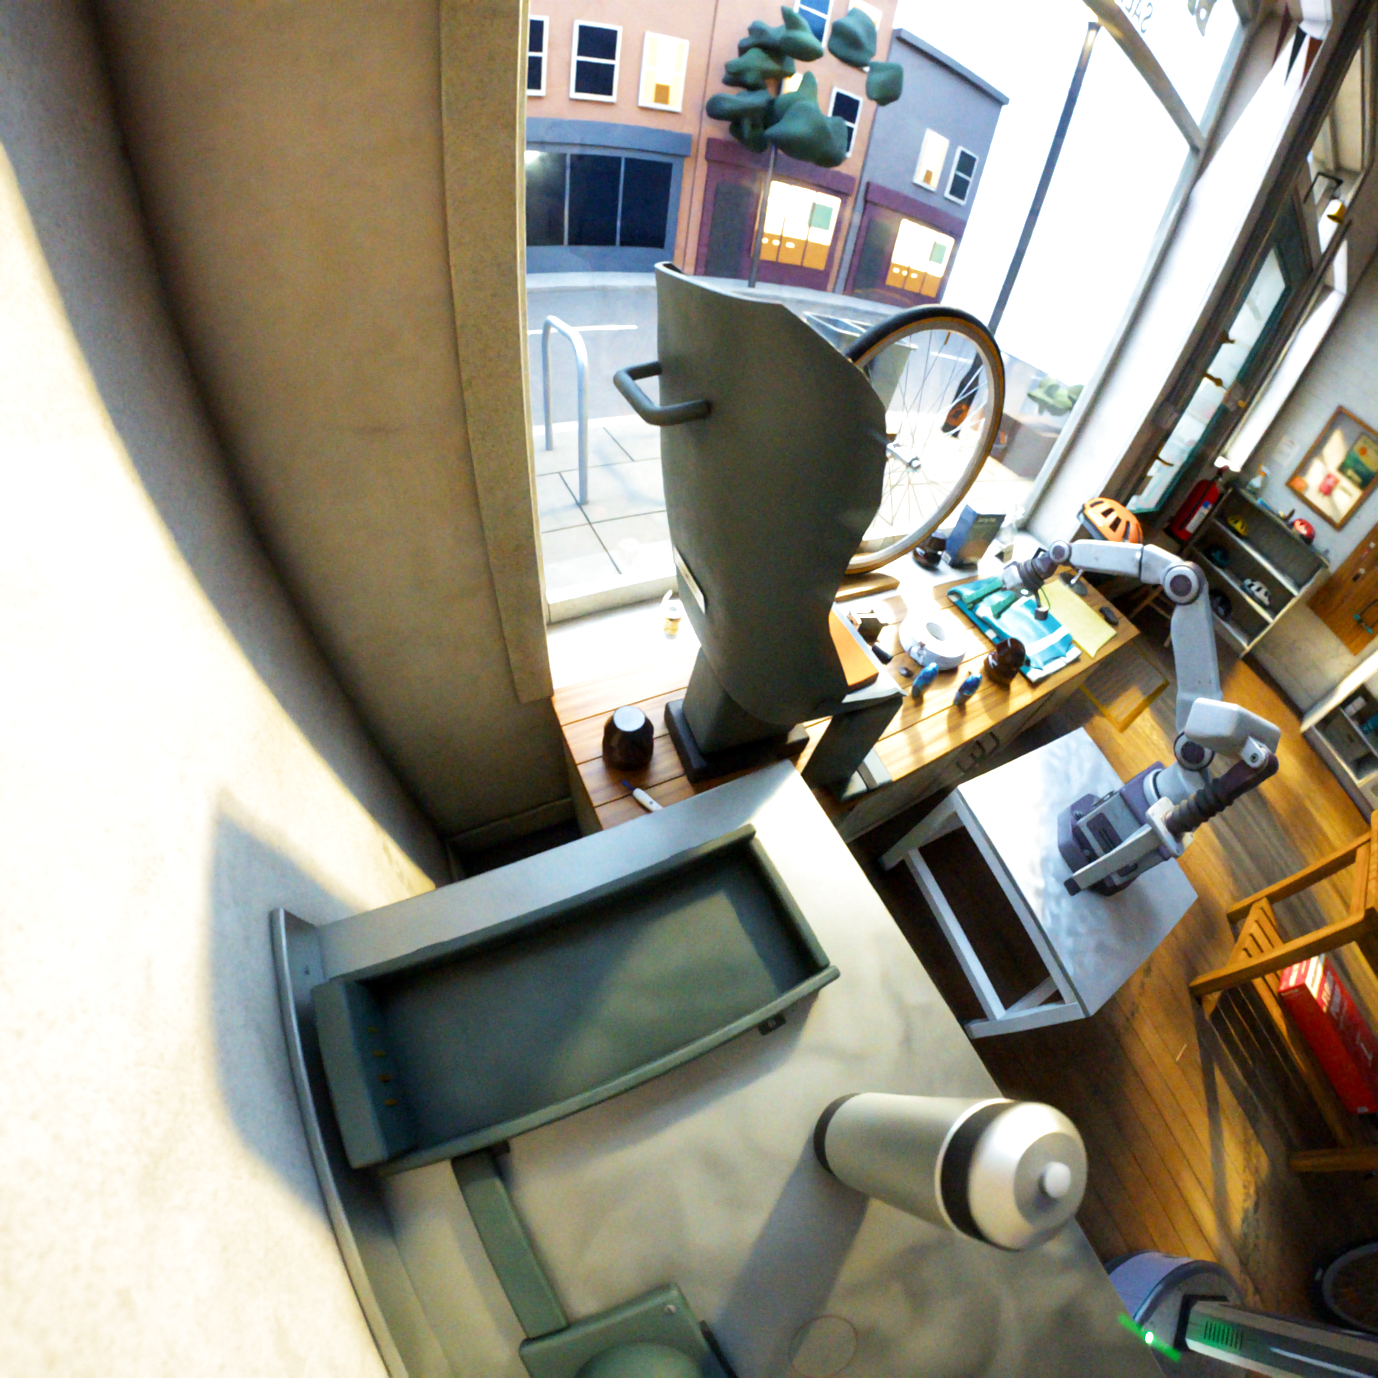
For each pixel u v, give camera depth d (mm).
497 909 398
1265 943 1026
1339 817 1683
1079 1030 1066
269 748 400
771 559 416
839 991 385
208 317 287
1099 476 1358
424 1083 292
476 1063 309
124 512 219
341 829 529
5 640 117
